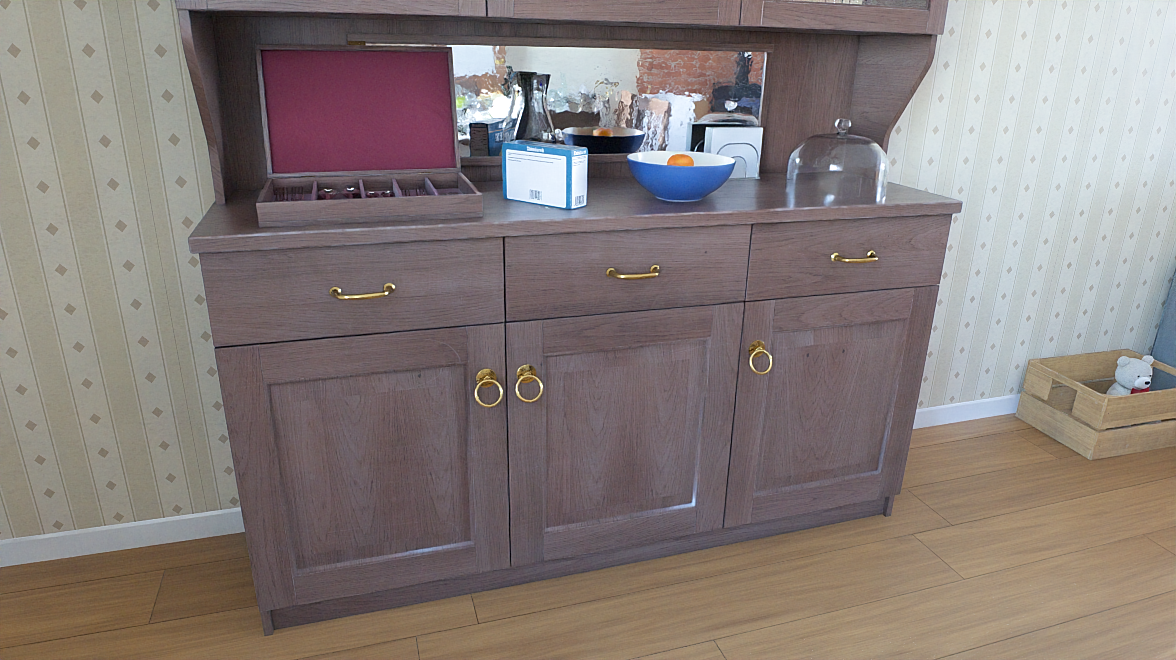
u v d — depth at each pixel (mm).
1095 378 2715
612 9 1494
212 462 1867
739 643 1624
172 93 1574
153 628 1616
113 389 1736
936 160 2235
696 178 1574
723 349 1697
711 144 1889
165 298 1706
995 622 1696
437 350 1488
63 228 1594
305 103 1583
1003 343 2579
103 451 1776
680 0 1529
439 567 1660
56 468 1755
